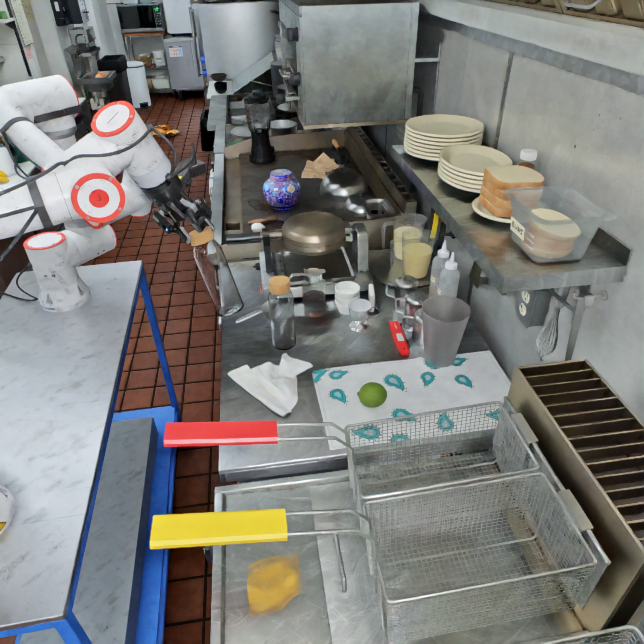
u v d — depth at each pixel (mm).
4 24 4128
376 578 802
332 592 915
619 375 1050
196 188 5001
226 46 4678
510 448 993
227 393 1336
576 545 800
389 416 1257
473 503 999
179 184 1027
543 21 1062
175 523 691
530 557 964
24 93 1334
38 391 1313
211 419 2504
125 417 2222
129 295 1678
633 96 937
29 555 951
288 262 1789
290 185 2183
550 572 737
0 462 1129
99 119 883
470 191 1276
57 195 777
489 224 1162
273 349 1481
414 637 815
